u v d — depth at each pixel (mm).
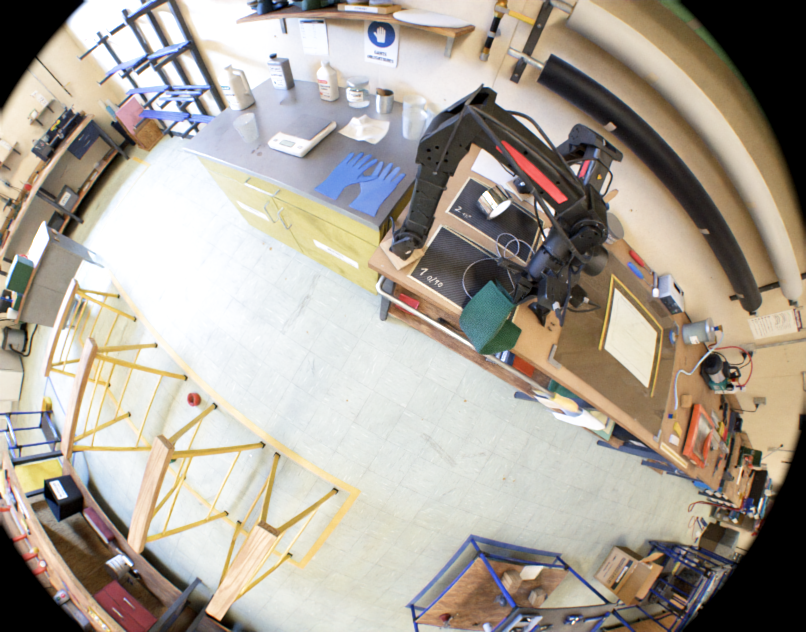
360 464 1342
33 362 1202
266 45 667
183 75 900
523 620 493
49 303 970
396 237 568
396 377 1462
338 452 1352
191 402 1333
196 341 1446
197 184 1729
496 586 962
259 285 1546
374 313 1536
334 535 1219
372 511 1273
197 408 1351
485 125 181
